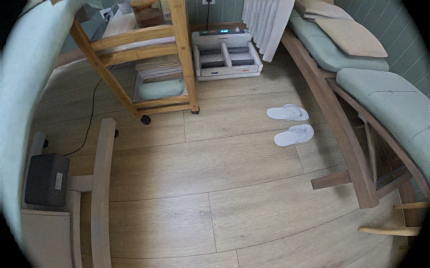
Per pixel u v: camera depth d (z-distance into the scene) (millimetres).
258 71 890
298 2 646
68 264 374
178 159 697
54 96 869
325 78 547
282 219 587
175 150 716
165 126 771
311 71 563
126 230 554
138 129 761
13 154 149
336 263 484
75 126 763
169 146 724
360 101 403
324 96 517
